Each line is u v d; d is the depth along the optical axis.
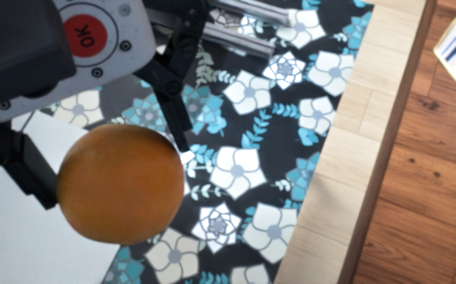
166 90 0.230
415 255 1.314
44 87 0.156
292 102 0.625
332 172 1.427
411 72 1.552
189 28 0.220
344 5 0.686
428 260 1.307
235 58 0.658
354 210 1.375
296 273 1.310
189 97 0.636
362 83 1.549
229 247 0.550
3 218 0.575
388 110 1.504
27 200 0.583
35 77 0.137
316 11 0.684
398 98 1.515
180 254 0.549
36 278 0.543
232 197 0.575
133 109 0.632
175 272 0.541
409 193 1.388
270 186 0.578
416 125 1.477
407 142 1.455
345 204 1.384
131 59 0.204
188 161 0.597
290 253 1.333
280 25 0.670
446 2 1.667
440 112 1.491
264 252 0.545
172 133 0.244
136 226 0.232
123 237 0.235
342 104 1.521
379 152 1.444
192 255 0.548
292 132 0.607
